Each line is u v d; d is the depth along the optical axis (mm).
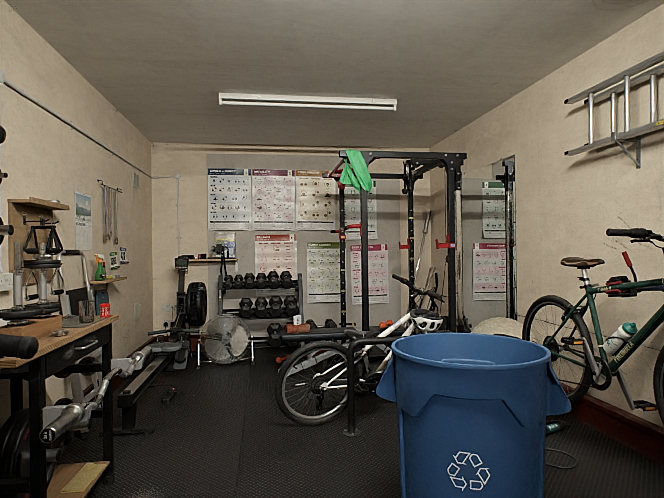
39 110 2667
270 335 4886
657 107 2469
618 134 2544
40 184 2668
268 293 5481
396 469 2414
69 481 2085
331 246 5622
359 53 2992
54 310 1830
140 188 4846
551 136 3376
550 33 2747
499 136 4117
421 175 4838
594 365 2292
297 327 4124
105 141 3783
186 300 4823
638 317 2611
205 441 2801
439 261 5560
